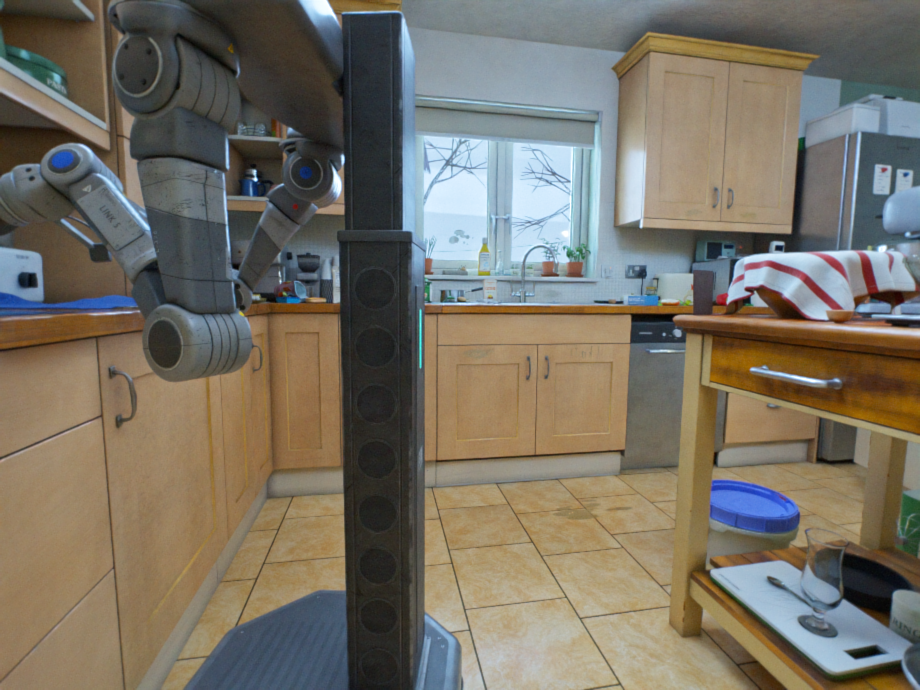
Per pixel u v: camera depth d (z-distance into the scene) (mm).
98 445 785
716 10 2345
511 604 1387
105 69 1247
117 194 573
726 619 1100
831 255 914
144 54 470
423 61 2556
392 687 736
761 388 984
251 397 1717
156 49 468
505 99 2661
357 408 691
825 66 2887
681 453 1246
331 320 2030
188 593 1140
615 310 2258
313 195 904
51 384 673
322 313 2020
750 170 2637
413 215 776
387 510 706
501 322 2174
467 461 2255
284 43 541
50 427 670
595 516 1950
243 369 1620
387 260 667
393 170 668
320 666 840
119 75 481
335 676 816
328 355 2043
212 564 1303
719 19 2420
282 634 919
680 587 1253
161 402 1028
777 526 1389
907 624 955
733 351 1063
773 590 1109
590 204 2950
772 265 983
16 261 1026
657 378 2368
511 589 1456
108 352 817
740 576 1166
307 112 745
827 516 1962
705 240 2817
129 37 475
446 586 1468
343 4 2130
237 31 517
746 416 2483
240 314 567
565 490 2215
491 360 2185
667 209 2558
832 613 1027
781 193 2682
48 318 645
